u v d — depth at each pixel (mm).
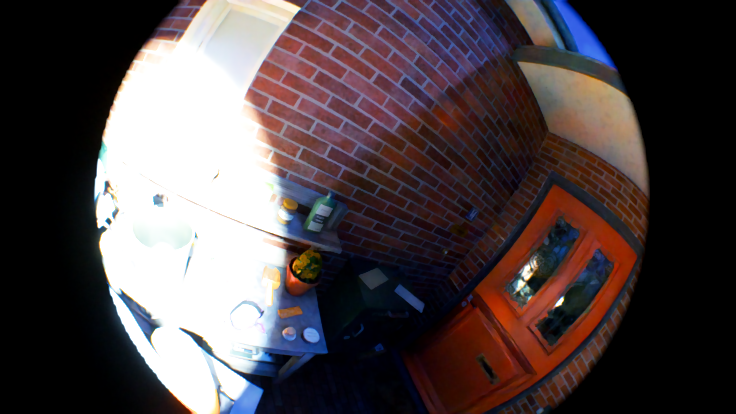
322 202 856
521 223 1389
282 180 866
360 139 915
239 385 413
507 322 1205
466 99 967
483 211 1475
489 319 1344
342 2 571
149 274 360
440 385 1332
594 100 543
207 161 668
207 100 721
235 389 385
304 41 628
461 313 1568
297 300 909
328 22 611
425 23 704
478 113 1033
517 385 803
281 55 628
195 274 629
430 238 1407
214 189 704
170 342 174
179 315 430
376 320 1080
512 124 1151
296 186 902
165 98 549
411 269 1522
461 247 1606
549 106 1032
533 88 1020
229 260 832
